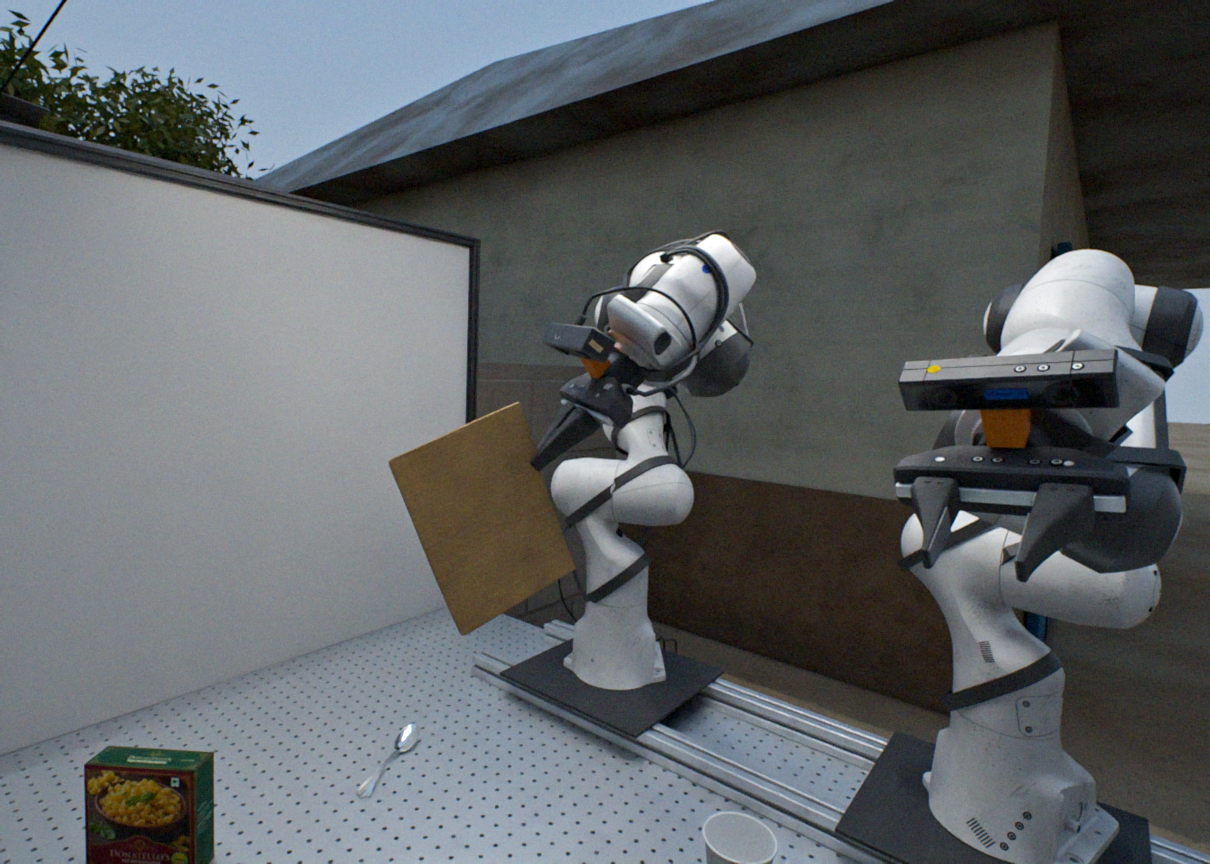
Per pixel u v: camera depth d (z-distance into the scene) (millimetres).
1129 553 519
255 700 1123
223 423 1153
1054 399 421
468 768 951
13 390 928
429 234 1443
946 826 787
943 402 467
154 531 1080
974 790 766
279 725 1052
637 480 1093
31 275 935
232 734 1019
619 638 1113
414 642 1378
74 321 977
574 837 817
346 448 1344
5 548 934
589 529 1118
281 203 1197
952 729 805
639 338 659
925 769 907
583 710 1036
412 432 1470
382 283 1383
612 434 1172
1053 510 389
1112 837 778
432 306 1488
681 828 840
